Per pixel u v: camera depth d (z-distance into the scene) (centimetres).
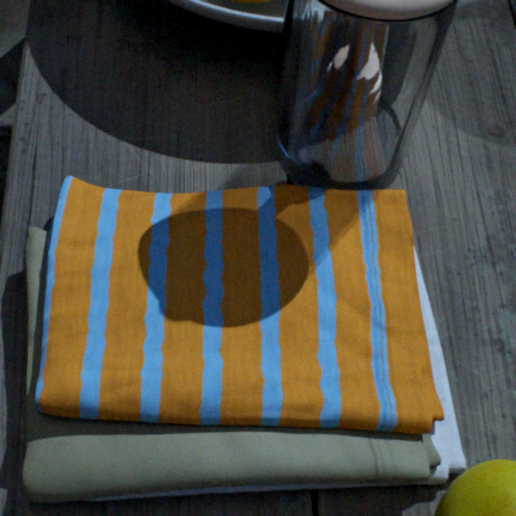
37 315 43.2
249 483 39.5
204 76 54.4
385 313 44.7
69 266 43.5
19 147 51.1
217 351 41.9
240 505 41.6
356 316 43.7
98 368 40.6
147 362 41.1
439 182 51.4
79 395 39.8
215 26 56.5
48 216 48.9
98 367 40.7
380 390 42.1
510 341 46.5
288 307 43.3
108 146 51.4
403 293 45.9
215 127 52.4
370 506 41.8
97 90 53.4
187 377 40.7
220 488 40.7
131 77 54.0
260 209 47.3
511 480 36.3
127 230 45.7
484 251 49.2
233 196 47.9
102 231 45.4
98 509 41.1
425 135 53.0
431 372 44.1
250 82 54.3
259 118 52.9
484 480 36.8
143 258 44.5
